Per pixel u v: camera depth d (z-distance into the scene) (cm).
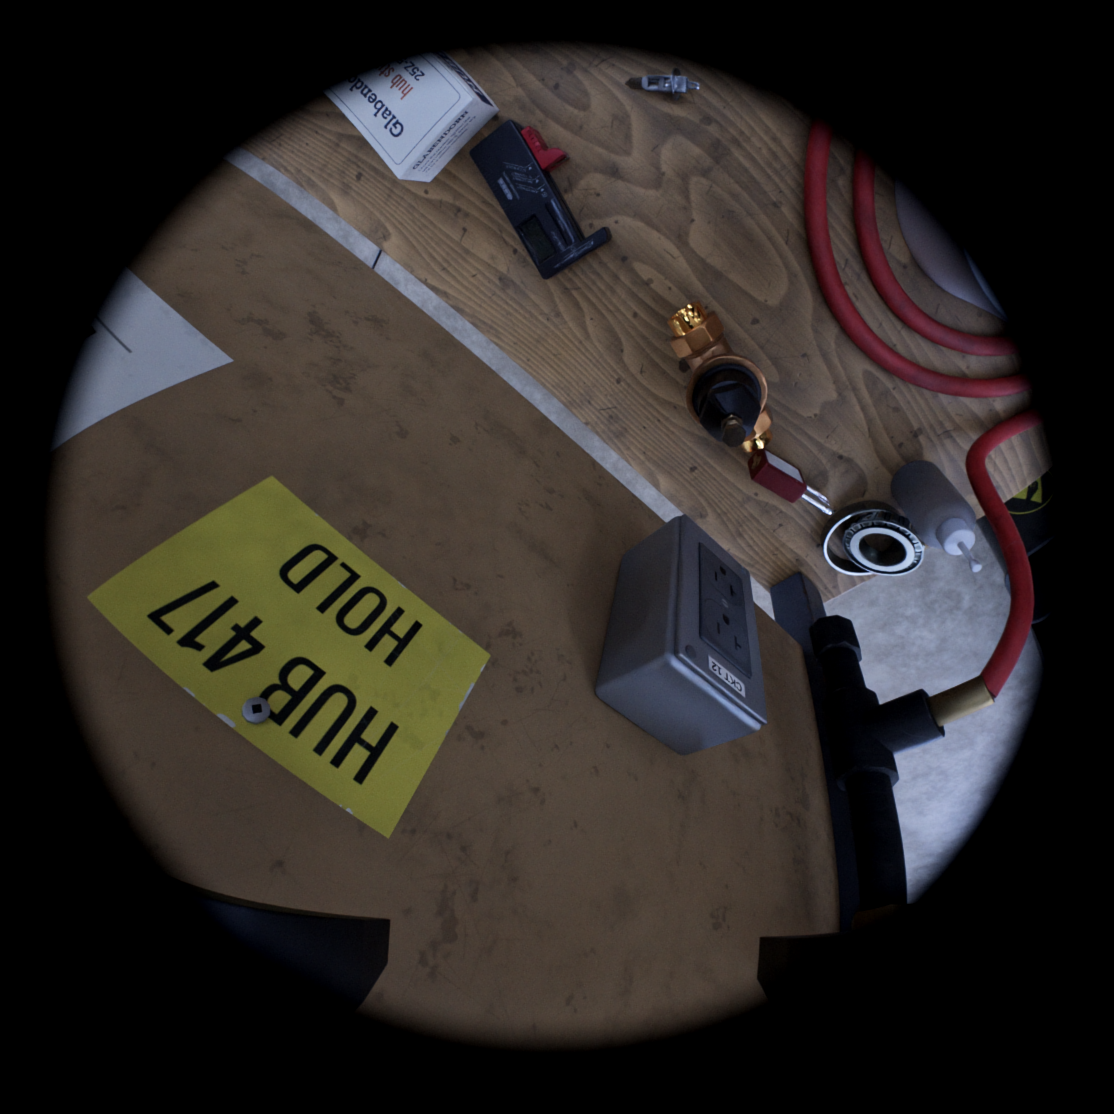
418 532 19.2
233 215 22.8
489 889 13.0
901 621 145.4
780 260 30.6
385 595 16.5
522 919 13.0
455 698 16.0
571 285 35.6
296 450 17.5
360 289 26.6
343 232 115.9
